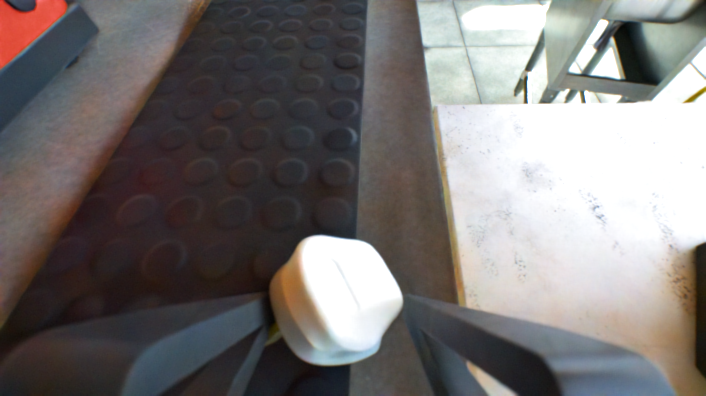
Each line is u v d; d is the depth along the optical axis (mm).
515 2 2077
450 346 81
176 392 121
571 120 271
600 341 58
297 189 173
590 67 1317
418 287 143
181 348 56
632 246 204
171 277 148
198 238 159
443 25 1964
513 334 62
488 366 64
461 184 239
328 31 266
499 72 1666
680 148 247
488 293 192
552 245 207
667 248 202
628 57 1076
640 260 198
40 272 153
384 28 273
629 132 259
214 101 221
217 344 70
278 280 102
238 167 184
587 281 193
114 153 197
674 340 172
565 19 1014
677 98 1480
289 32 268
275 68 239
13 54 207
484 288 194
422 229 160
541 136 262
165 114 215
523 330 66
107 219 168
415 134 198
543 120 273
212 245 156
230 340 76
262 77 234
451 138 267
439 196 171
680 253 199
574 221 216
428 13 2058
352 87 221
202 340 63
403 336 132
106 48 280
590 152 250
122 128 217
